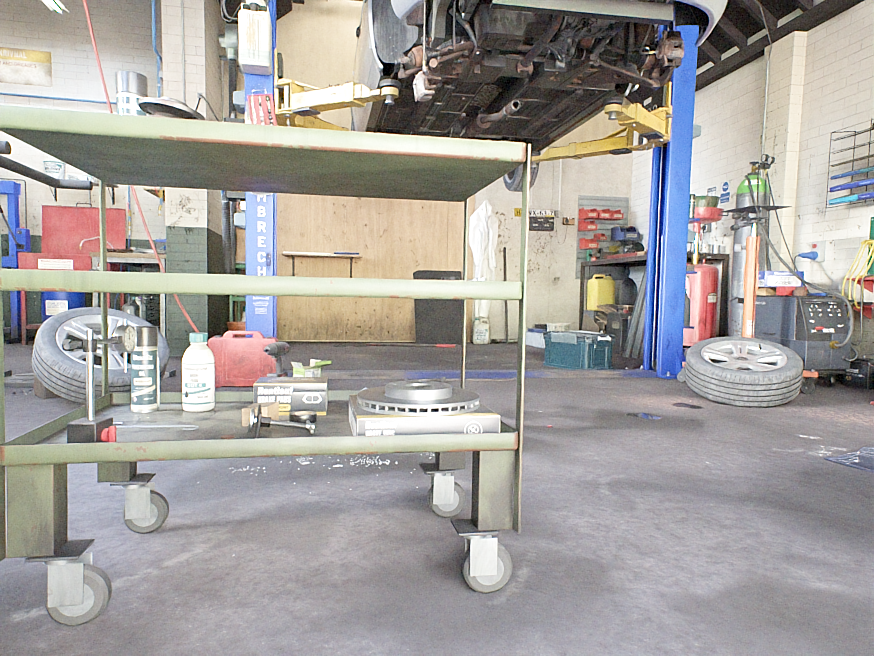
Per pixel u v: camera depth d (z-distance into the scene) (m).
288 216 7.274
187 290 1.073
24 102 6.746
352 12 7.283
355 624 1.132
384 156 1.142
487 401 3.488
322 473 2.054
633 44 3.805
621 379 4.536
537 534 1.568
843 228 4.790
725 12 5.793
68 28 6.779
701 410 3.353
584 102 4.187
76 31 6.793
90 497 1.794
